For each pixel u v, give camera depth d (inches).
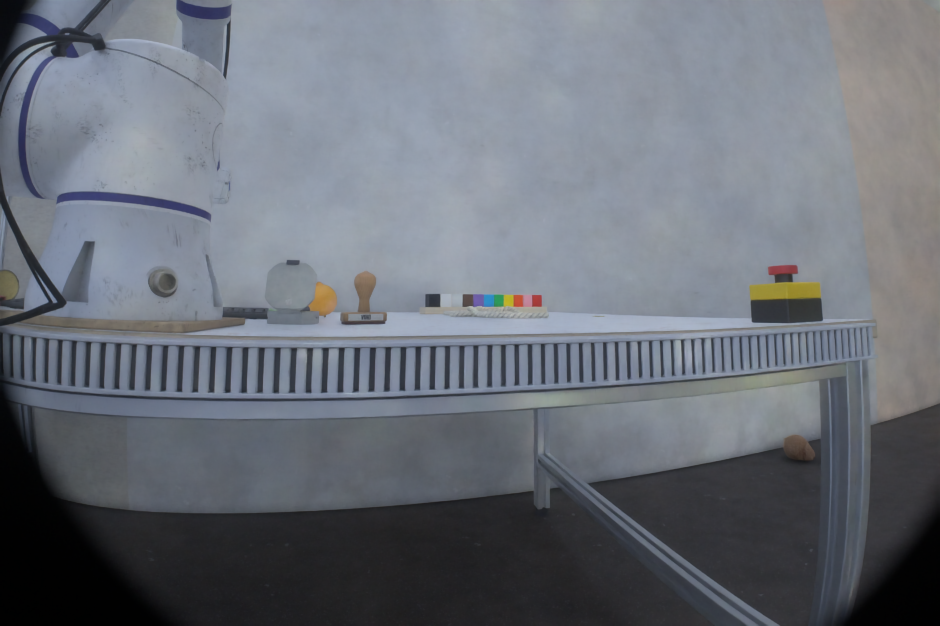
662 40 96.23
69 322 13.57
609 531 43.86
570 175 83.99
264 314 30.61
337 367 14.29
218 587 41.33
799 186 101.41
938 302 112.80
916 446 78.28
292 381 13.94
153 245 16.07
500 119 81.72
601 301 81.54
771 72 105.15
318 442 64.44
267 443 62.36
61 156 15.22
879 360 101.21
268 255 66.79
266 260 66.59
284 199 68.78
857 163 109.79
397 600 42.67
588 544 54.76
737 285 91.16
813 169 103.91
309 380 14.08
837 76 113.42
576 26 90.12
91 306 14.00
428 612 40.89
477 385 15.48
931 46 135.88
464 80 80.93
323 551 51.66
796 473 73.93
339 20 76.00
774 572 44.68
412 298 71.95
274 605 39.81
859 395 22.06
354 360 14.54
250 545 51.31
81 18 20.63
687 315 86.39
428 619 39.76
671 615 39.36
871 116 115.38
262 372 13.74
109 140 15.66
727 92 99.35
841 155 108.19
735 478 74.34
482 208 77.89
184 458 58.65
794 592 40.13
